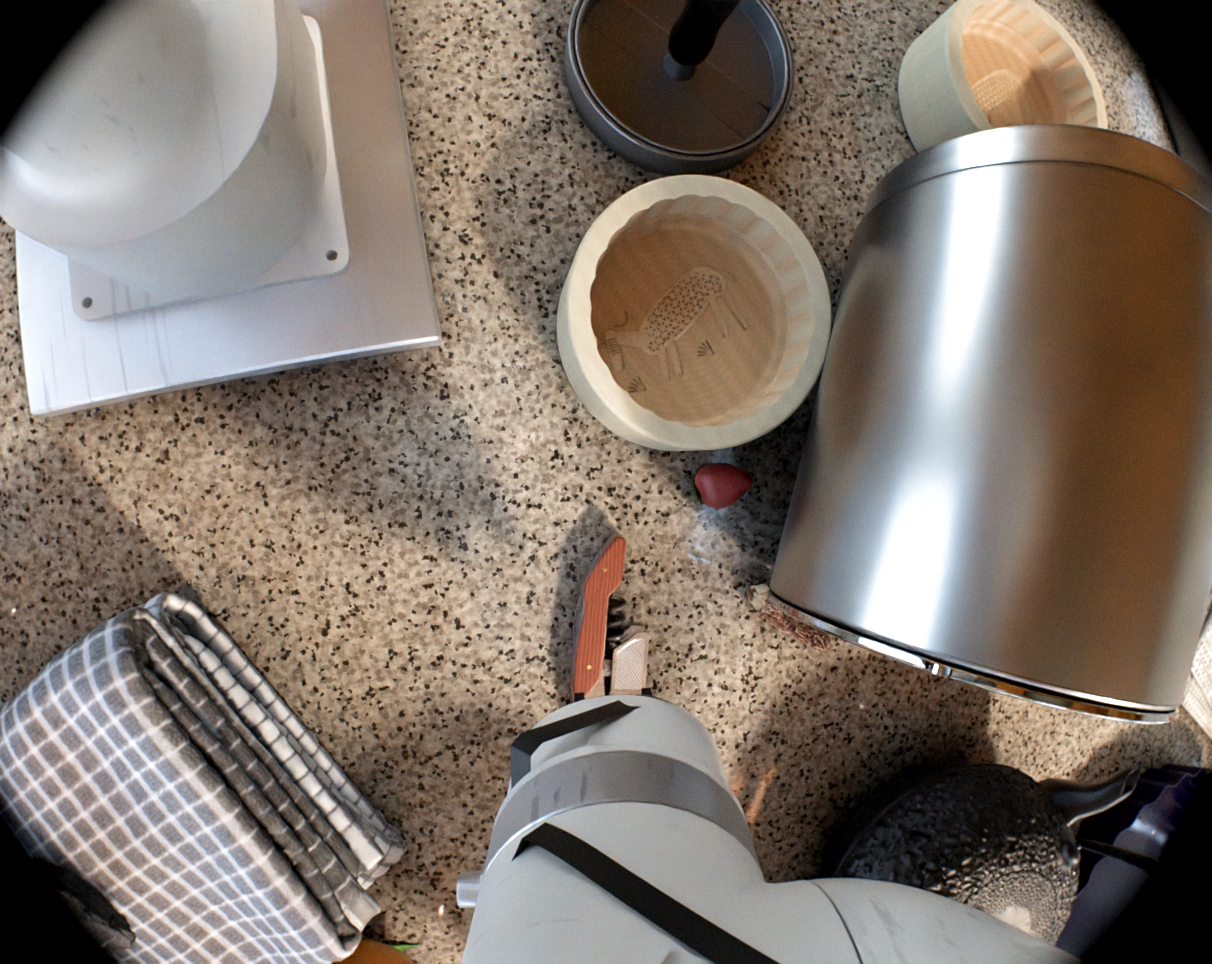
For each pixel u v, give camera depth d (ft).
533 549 0.982
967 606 0.580
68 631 0.858
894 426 0.671
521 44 0.953
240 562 0.905
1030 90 1.082
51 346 0.796
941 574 0.600
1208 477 0.542
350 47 0.856
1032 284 0.586
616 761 0.514
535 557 0.982
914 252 0.694
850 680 1.087
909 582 0.621
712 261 0.975
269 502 0.910
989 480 0.586
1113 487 0.538
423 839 0.964
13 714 0.659
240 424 0.899
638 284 0.955
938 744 1.127
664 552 1.019
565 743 0.624
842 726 1.088
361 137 0.865
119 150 0.542
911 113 1.047
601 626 0.957
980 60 1.058
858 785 1.099
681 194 0.855
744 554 1.044
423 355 0.943
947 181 0.669
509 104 0.953
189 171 0.605
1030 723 1.168
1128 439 0.538
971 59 1.054
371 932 0.952
